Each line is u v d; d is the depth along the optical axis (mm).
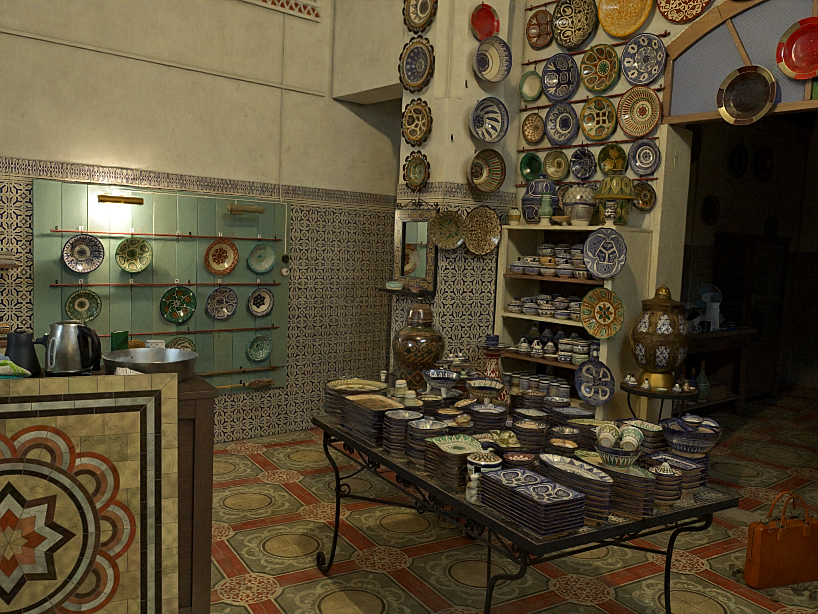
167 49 4695
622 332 4260
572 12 4744
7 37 4095
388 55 5011
